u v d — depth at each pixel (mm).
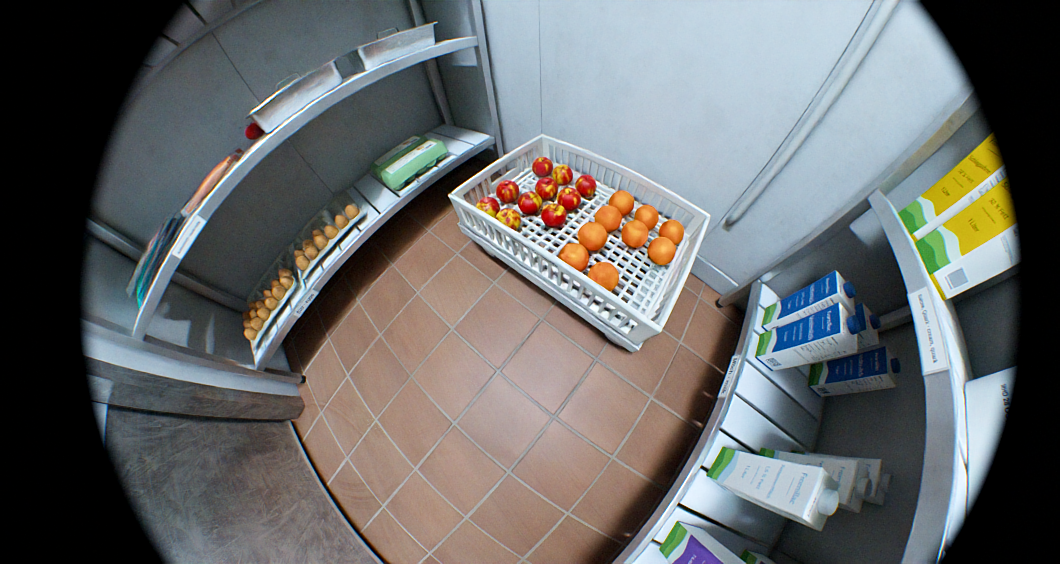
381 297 689
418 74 584
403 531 373
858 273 268
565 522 421
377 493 417
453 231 808
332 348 601
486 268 737
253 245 410
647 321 369
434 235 804
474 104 725
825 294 251
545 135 628
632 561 232
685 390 568
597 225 510
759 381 367
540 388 580
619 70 374
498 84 587
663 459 487
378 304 678
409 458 478
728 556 146
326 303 676
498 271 731
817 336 238
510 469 487
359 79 274
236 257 359
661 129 441
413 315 663
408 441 500
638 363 607
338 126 486
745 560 182
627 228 522
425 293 697
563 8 289
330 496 372
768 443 305
